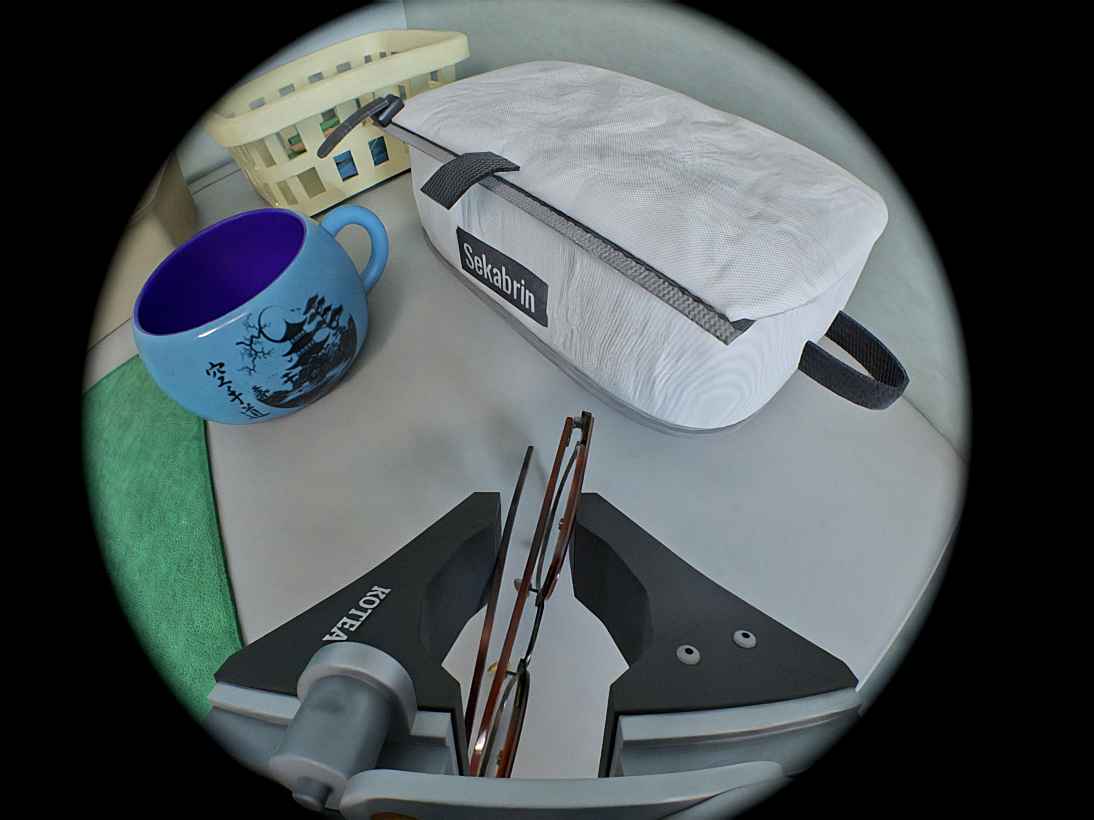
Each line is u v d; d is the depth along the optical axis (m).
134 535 0.152
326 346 0.161
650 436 0.171
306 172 0.315
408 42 0.287
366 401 0.188
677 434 0.152
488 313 0.215
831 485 0.154
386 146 0.275
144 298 0.149
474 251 0.172
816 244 0.101
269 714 0.050
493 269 0.170
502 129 0.143
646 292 0.115
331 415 0.184
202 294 0.191
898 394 0.115
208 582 0.142
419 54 0.230
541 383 0.188
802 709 0.050
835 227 0.106
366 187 0.286
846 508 0.149
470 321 0.212
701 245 0.100
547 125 0.147
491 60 0.300
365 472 0.168
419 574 0.086
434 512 0.157
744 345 0.111
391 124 0.175
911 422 0.167
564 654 0.129
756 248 0.099
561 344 0.168
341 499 0.162
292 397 0.162
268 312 0.139
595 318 0.137
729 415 0.139
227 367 0.138
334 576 0.145
